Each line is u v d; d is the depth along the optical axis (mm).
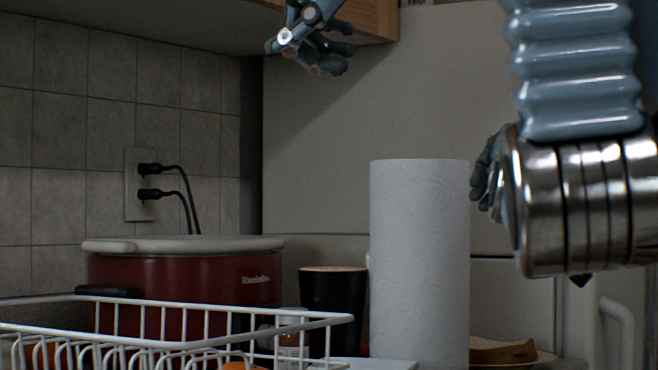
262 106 1863
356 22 1513
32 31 1370
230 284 1209
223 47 1676
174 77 1637
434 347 1180
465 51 1581
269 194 1769
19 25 1349
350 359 1161
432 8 1612
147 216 1568
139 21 1434
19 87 1351
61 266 1416
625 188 542
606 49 546
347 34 1081
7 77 1332
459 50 1586
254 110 1841
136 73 1558
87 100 1465
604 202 543
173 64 1635
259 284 1254
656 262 571
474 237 1567
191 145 1673
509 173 571
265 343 1226
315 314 993
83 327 1433
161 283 1168
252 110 1836
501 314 1540
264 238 1262
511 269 1533
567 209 545
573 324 1479
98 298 1145
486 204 1123
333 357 1167
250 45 1658
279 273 1315
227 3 1317
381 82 1658
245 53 1742
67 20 1413
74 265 1438
